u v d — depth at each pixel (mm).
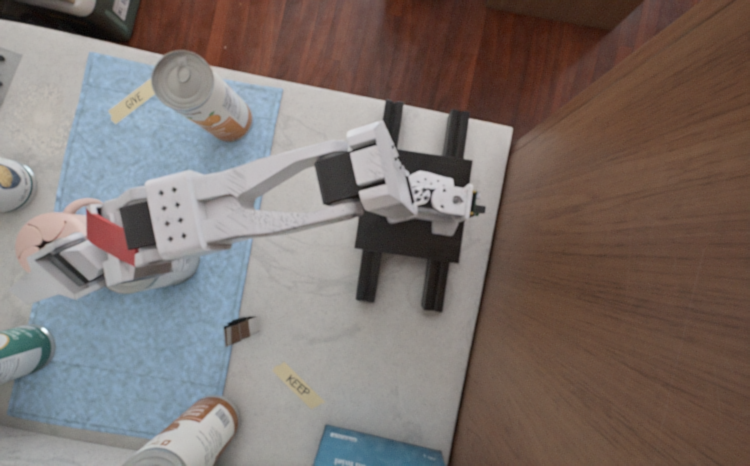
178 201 178
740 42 166
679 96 194
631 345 190
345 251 461
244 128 447
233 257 456
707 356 149
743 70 161
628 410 183
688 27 202
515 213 403
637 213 205
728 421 137
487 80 1404
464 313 458
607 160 246
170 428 371
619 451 185
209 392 448
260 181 187
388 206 180
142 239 184
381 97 1400
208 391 448
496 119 1397
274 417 451
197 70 355
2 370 390
